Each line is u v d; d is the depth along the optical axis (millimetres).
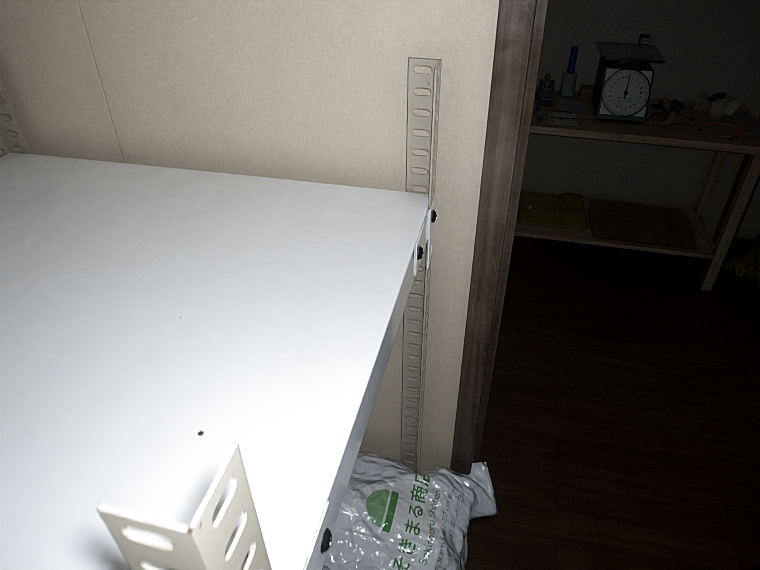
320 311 444
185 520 304
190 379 387
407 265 494
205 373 392
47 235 537
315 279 478
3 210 577
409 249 513
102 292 465
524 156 594
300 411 365
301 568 284
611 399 2188
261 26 549
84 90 639
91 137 676
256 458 336
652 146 2850
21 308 449
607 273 2845
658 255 2970
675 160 2863
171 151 661
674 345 2424
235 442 345
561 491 1873
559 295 2707
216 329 428
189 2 551
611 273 2845
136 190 608
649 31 2548
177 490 319
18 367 397
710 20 2463
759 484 1877
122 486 321
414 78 528
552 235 2751
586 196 3062
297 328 429
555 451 2000
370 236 530
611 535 1746
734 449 1992
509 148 552
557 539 1739
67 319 438
